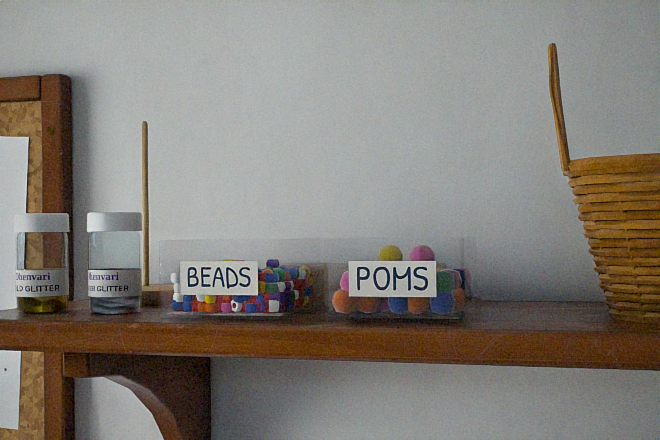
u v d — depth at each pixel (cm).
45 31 86.7
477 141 74.9
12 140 86.2
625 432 71.5
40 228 66.3
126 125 84.2
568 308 65.9
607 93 72.0
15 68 87.6
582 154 72.5
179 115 82.6
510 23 74.2
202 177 82.0
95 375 64.4
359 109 77.8
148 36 83.6
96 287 65.3
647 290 55.1
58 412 84.0
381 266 57.2
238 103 81.0
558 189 73.0
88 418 85.1
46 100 84.6
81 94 85.6
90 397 85.1
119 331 59.5
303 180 79.2
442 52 75.8
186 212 82.4
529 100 73.7
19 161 86.0
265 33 80.3
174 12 82.9
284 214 79.7
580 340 51.1
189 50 82.4
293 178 79.5
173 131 82.8
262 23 80.4
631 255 55.1
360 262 57.6
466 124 75.2
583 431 72.4
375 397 77.2
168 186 82.9
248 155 80.7
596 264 59.1
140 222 66.7
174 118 82.8
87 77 85.4
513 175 74.1
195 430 78.6
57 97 84.2
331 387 78.4
